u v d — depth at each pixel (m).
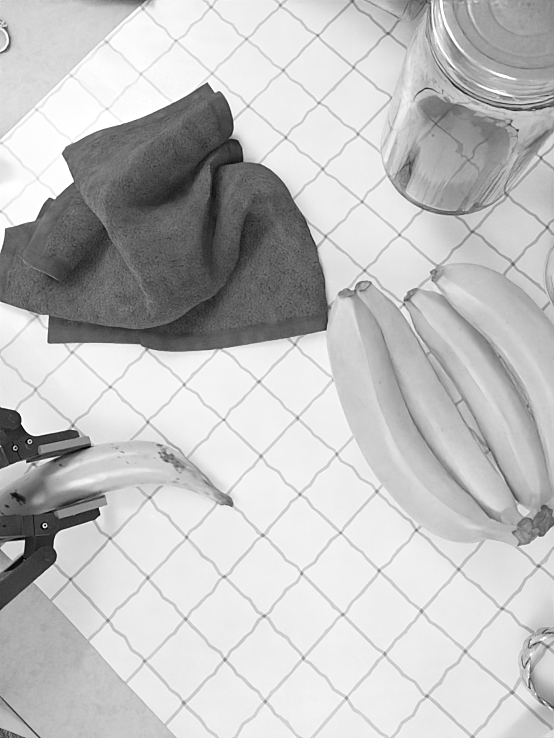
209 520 0.510
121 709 0.492
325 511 0.510
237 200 0.508
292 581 0.503
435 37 0.390
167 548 0.507
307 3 0.570
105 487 0.492
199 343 0.524
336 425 0.519
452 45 0.379
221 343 0.525
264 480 0.513
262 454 0.517
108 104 0.557
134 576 0.504
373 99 0.557
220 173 0.529
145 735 0.490
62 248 0.505
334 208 0.544
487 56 0.376
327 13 0.568
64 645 0.498
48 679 0.495
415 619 0.499
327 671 0.494
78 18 0.569
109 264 0.519
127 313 0.500
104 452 0.491
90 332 0.526
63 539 0.508
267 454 0.517
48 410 0.522
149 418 0.521
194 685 0.493
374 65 0.562
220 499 0.502
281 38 0.565
